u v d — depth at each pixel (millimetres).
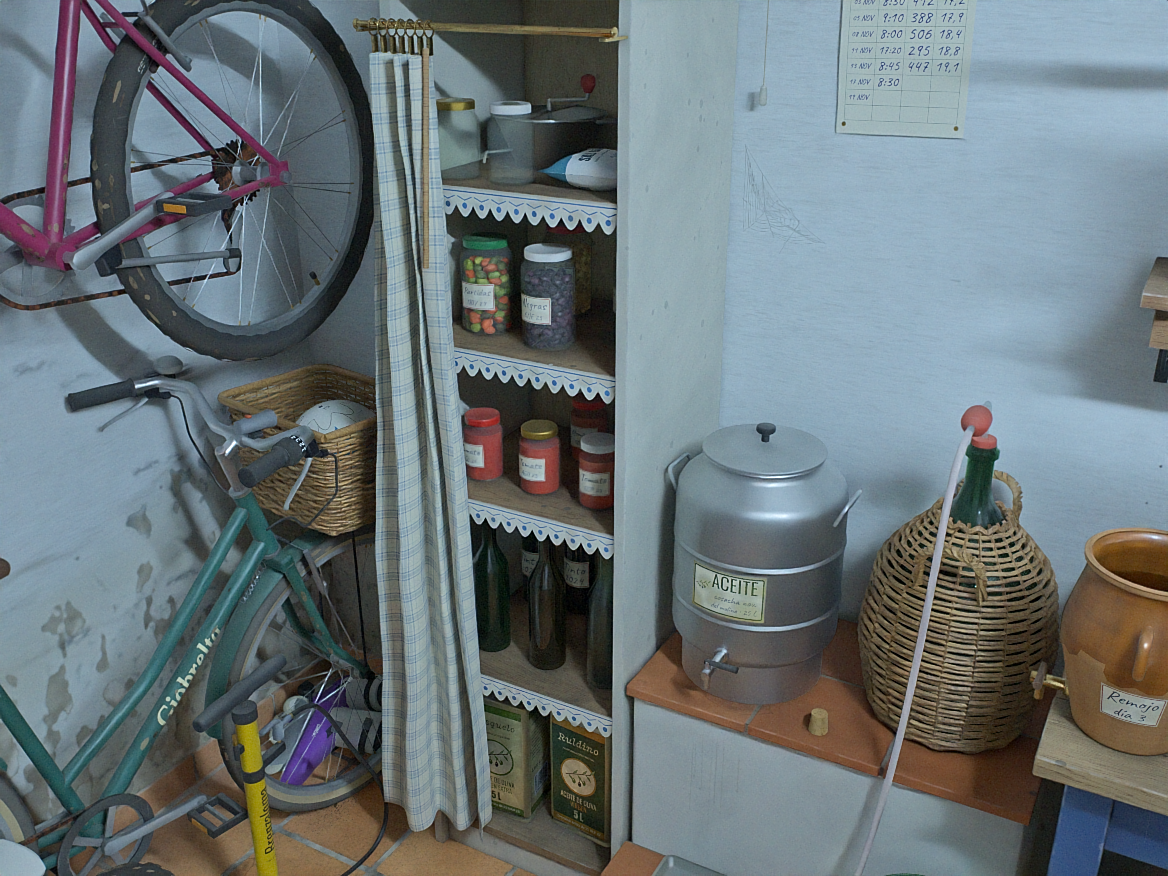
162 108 2238
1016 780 1833
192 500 2505
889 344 2036
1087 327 1863
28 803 2276
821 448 1950
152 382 2214
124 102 1754
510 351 1980
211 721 1921
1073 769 1467
